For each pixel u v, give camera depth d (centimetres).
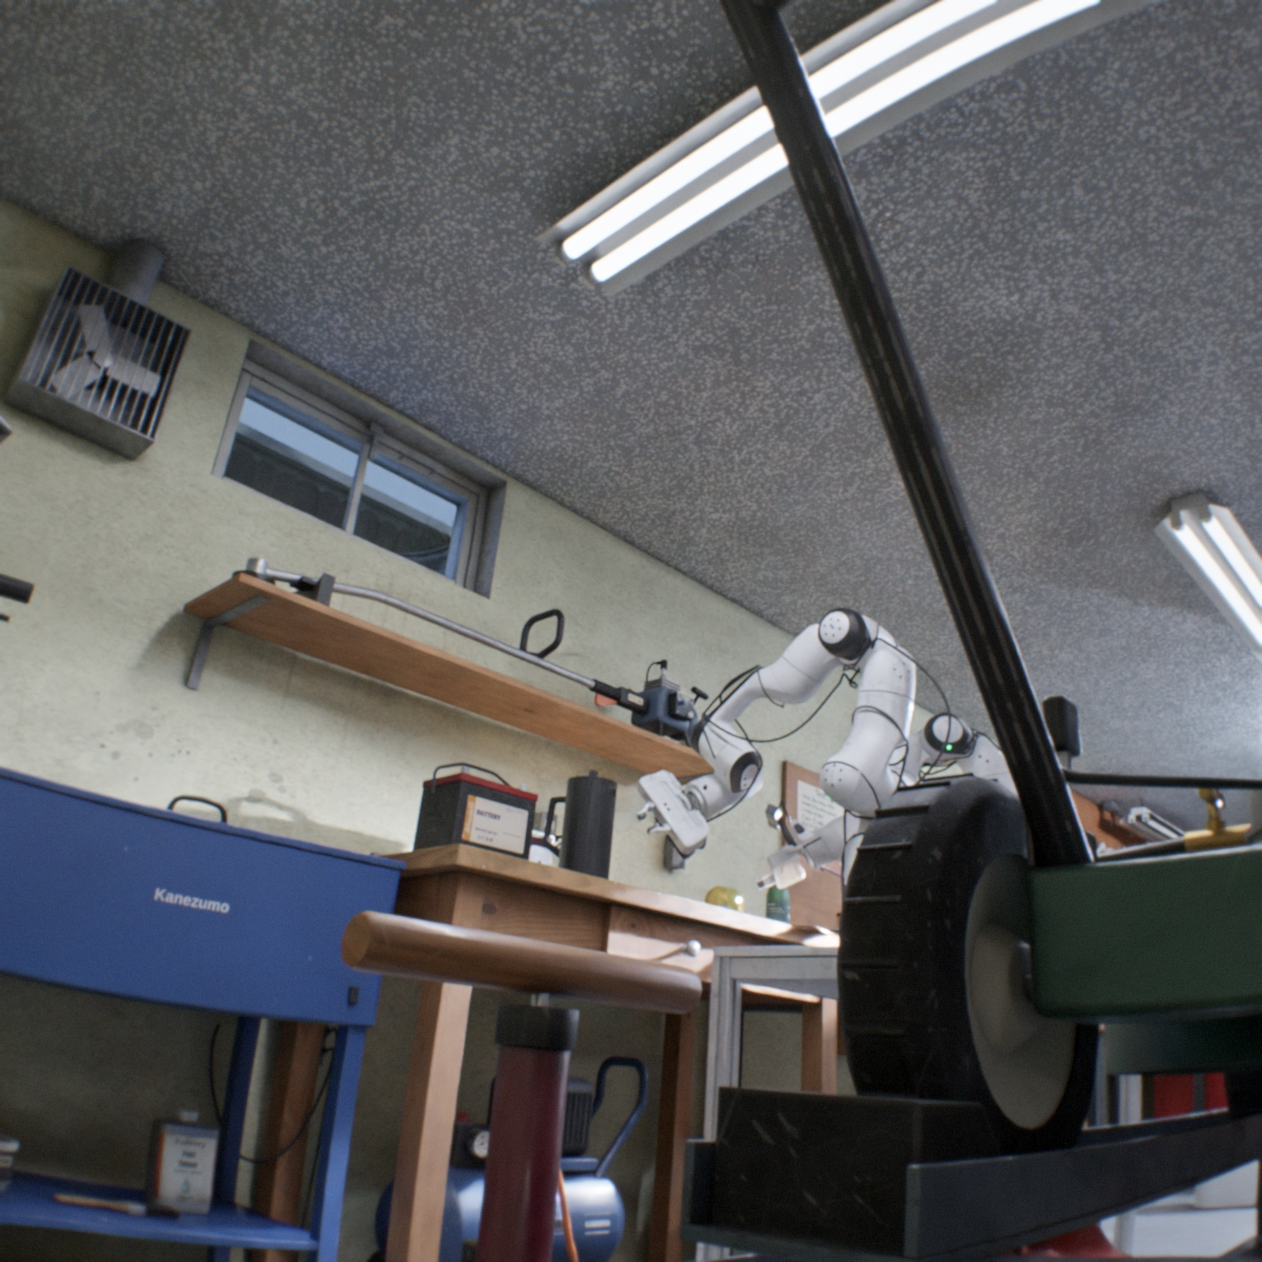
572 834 210.5
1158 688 415.3
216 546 228.1
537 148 190.9
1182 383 237.7
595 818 211.4
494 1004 255.0
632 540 330.9
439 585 271.6
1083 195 189.4
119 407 217.6
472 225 210.3
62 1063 179.6
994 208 195.2
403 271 224.3
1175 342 224.8
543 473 297.0
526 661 267.1
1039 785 44.0
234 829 166.4
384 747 248.1
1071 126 174.6
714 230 196.6
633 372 250.6
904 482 43.7
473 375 256.8
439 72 176.2
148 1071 191.7
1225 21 145.5
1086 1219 40.2
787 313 227.4
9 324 202.4
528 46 170.3
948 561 43.3
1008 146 181.0
